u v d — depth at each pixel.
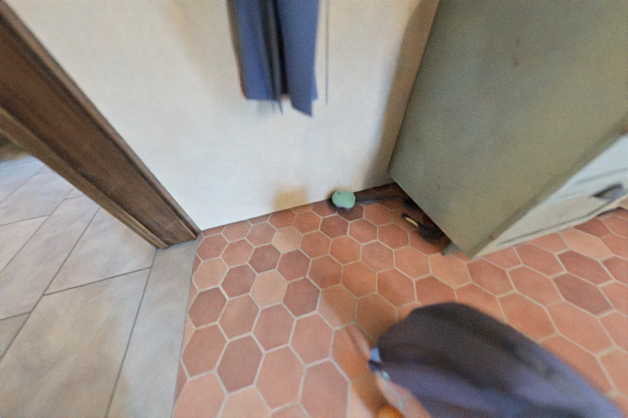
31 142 0.512
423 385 0.372
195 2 0.460
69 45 0.456
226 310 0.735
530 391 0.260
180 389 0.591
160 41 0.490
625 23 0.313
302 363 0.613
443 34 0.594
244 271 0.839
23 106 0.469
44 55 0.439
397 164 0.963
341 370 0.595
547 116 0.423
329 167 0.942
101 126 0.555
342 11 0.542
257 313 0.721
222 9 0.479
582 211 0.666
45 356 0.675
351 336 0.651
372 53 0.637
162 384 0.602
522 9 0.420
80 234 1.053
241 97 0.627
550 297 0.688
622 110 0.335
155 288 0.814
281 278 0.805
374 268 0.806
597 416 0.252
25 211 1.219
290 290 0.769
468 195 0.644
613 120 0.346
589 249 0.796
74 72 0.489
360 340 0.642
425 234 0.861
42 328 0.739
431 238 0.841
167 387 0.596
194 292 0.791
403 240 0.887
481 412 0.306
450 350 0.318
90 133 0.543
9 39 0.394
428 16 0.605
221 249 0.923
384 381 0.571
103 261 0.925
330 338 0.652
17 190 1.386
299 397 0.561
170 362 0.638
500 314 0.664
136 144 0.644
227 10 0.483
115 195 0.694
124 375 0.623
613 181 0.498
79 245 1.002
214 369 0.618
